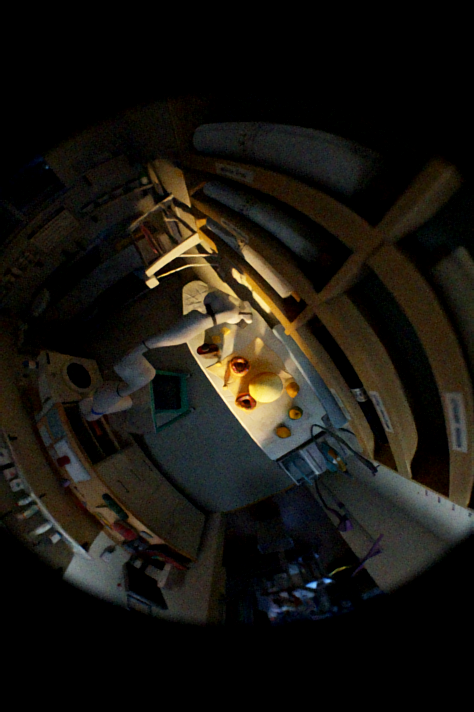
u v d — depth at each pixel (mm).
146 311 1829
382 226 87
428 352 118
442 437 182
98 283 1109
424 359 206
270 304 463
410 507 322
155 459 1538
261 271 425
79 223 712
